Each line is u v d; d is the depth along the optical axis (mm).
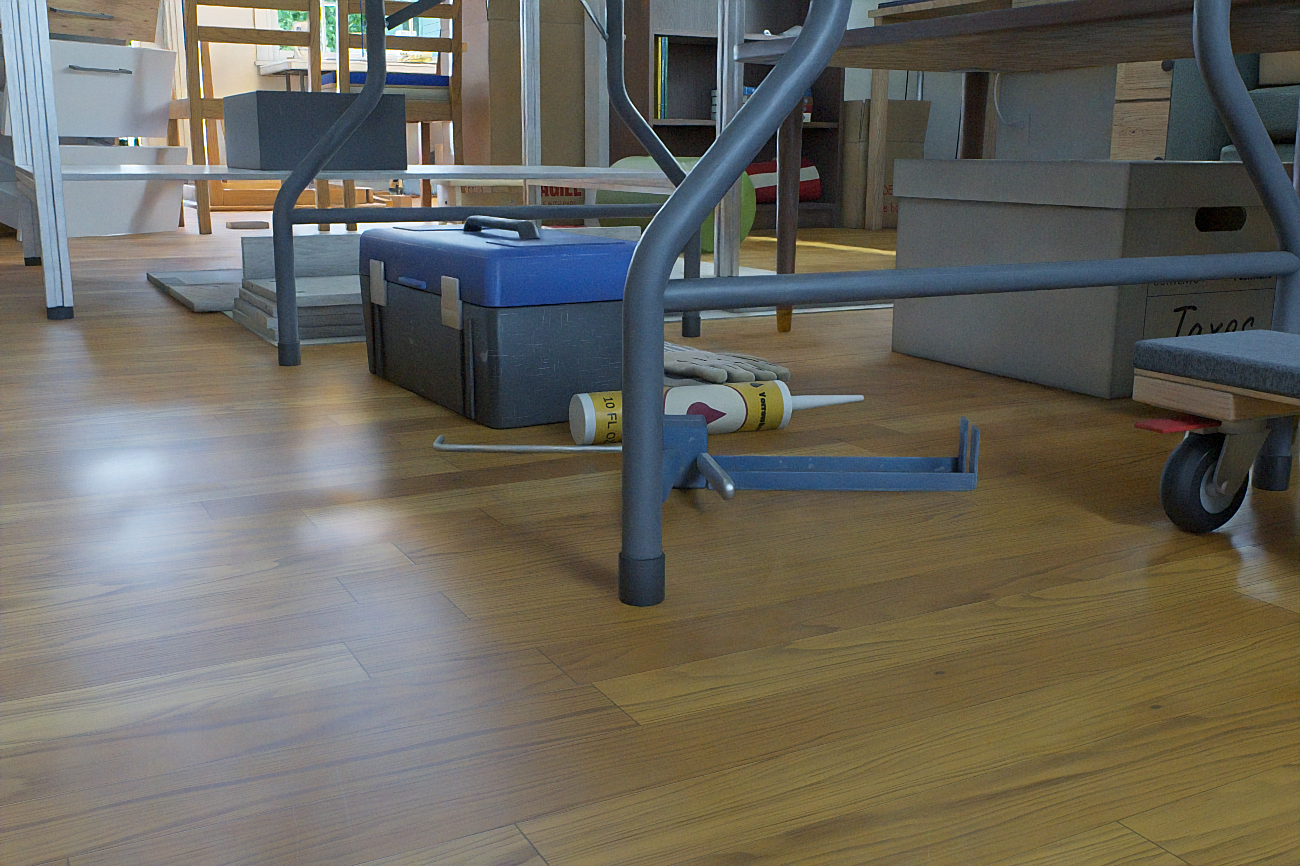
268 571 834
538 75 3432
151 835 513
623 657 697
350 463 1121
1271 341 928
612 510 981
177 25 7130
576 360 1283
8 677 665
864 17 4901
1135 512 986
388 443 1199
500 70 4409
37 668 676
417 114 4352
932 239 1670
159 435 1225
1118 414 1356
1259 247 1504
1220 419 887
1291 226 1000
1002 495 1032
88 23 3885
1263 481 1053
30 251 2942
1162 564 861
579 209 1771
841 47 1648
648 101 4193
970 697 649
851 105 4555
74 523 937
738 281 769
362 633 728
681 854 502
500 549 883
